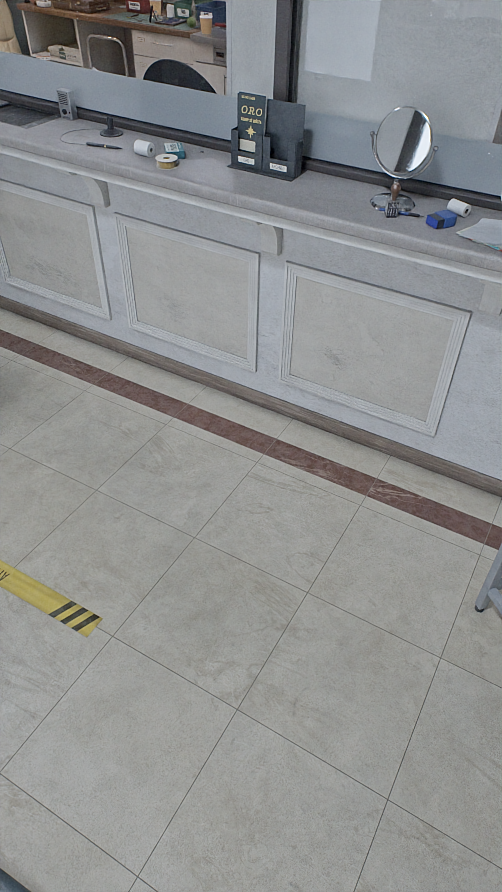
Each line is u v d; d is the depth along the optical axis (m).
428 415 2.333
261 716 1.750
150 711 1.754
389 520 2.285
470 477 2.398
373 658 1.884
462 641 1.933
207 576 2.088
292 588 2.060
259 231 2.245
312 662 1.870
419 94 1.886
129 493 2.357
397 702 1.788
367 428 2.531
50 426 2.629
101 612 1.981
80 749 1.678
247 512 2.299
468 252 1.675
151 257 2.578
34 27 5.196
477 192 1.915
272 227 2.124
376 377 2.358
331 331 2.339
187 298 2.610
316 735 1.715
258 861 1.501
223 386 2.798
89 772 1.637
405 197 1.898
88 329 3.047
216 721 1.737
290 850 1.519
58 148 2.189
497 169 1.851
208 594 2.037
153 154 2.150
